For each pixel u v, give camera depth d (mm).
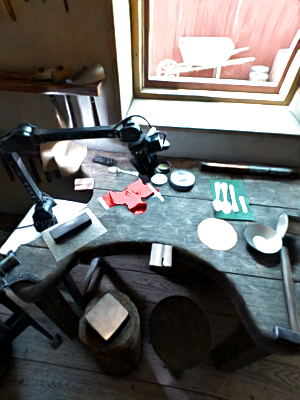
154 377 1294
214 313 1523
